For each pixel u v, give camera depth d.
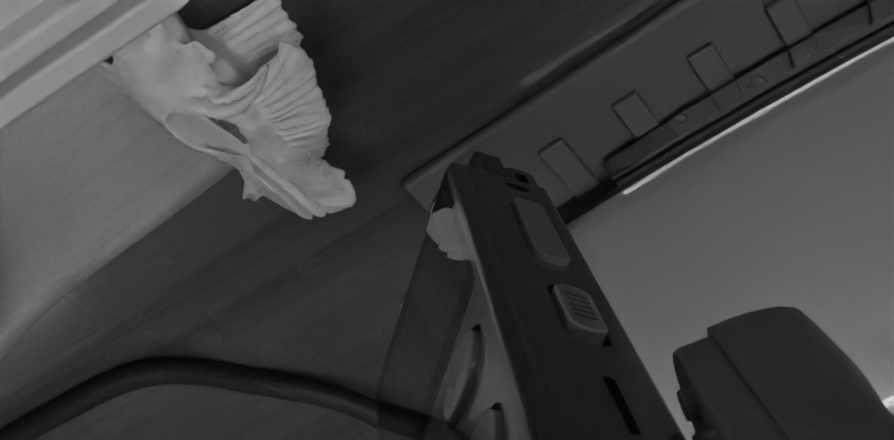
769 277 0.241
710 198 0.255
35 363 0.282
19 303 0.266
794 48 0.260
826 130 0.250
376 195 0.271
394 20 0.239
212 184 0.255
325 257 0.280
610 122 0.268
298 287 0.285
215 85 0.218
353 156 0.261
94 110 0.236
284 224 0.270
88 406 0.287
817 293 0.238
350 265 0.284
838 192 0.243
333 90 0.248
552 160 0.270
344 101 0.250
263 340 0.295
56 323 0.275
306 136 0.226
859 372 0.090
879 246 0.236
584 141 0.270
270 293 0.284
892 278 0.234
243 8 0.225
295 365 0.304
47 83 0.136
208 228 0.266
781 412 0.086
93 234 0.257
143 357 0.289
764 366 0.092
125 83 0.217
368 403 0.305
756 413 0.087
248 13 0.226
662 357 0.246
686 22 0.253
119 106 0.237
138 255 0.266
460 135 0.264
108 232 0.257
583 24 0.251
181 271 0.273
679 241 0.254
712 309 0.244
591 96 0.261
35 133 0.236
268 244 0.273
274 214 0.267
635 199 0.264
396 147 0.262
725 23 0.256
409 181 0.267
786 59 0.260
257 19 0.227
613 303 0.255
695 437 0.105
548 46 0.253
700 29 0.256
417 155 0.265
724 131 0.263
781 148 0.252
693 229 0.253
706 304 0.245
